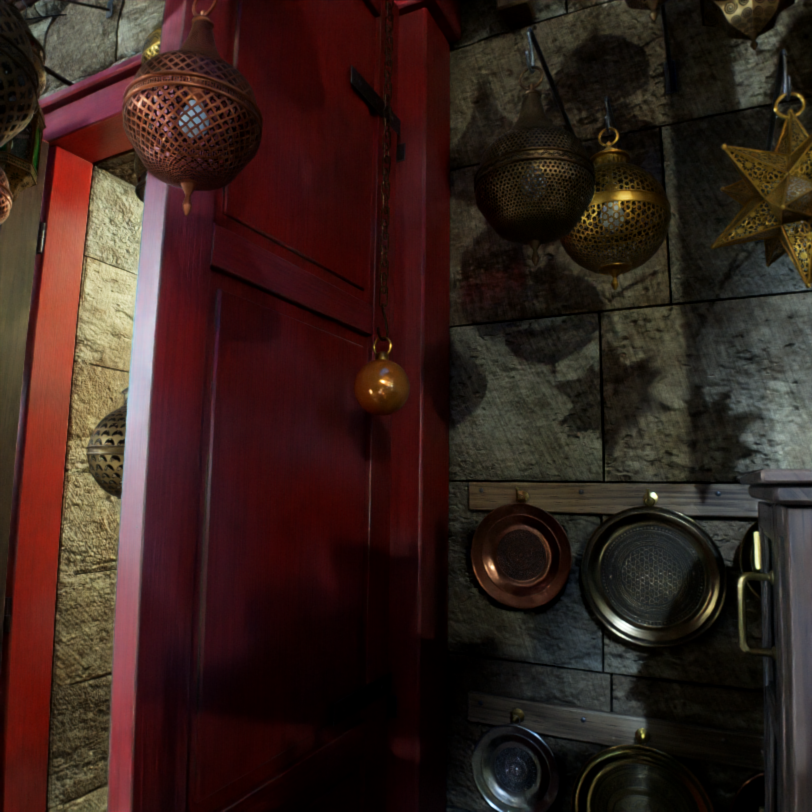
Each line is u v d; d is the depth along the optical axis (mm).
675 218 1234
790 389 1106
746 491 1101
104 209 2156
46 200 1969
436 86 1421
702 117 1242
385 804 1196
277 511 933
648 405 1216
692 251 1212
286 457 959
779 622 599
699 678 1116
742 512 1100
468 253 1432
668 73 1217
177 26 790
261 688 879
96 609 2055
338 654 1063
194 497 776
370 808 1120
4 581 1774
